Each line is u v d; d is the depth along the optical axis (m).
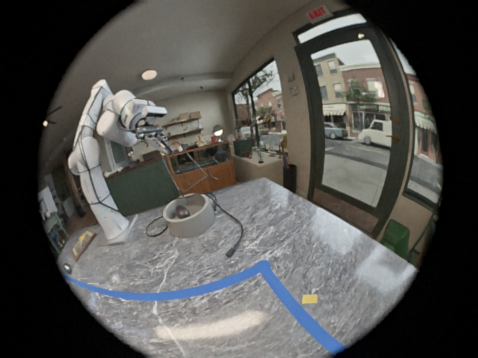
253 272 0.209
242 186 0.625
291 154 1.663
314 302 0.107
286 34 0.739
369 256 0.127
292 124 1.455
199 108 3.080
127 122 0.241
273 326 0.085
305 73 0.910
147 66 1.118
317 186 1.349
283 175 1.624
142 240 0.306
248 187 0.604
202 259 0.254
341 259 0.168
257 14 0.526
